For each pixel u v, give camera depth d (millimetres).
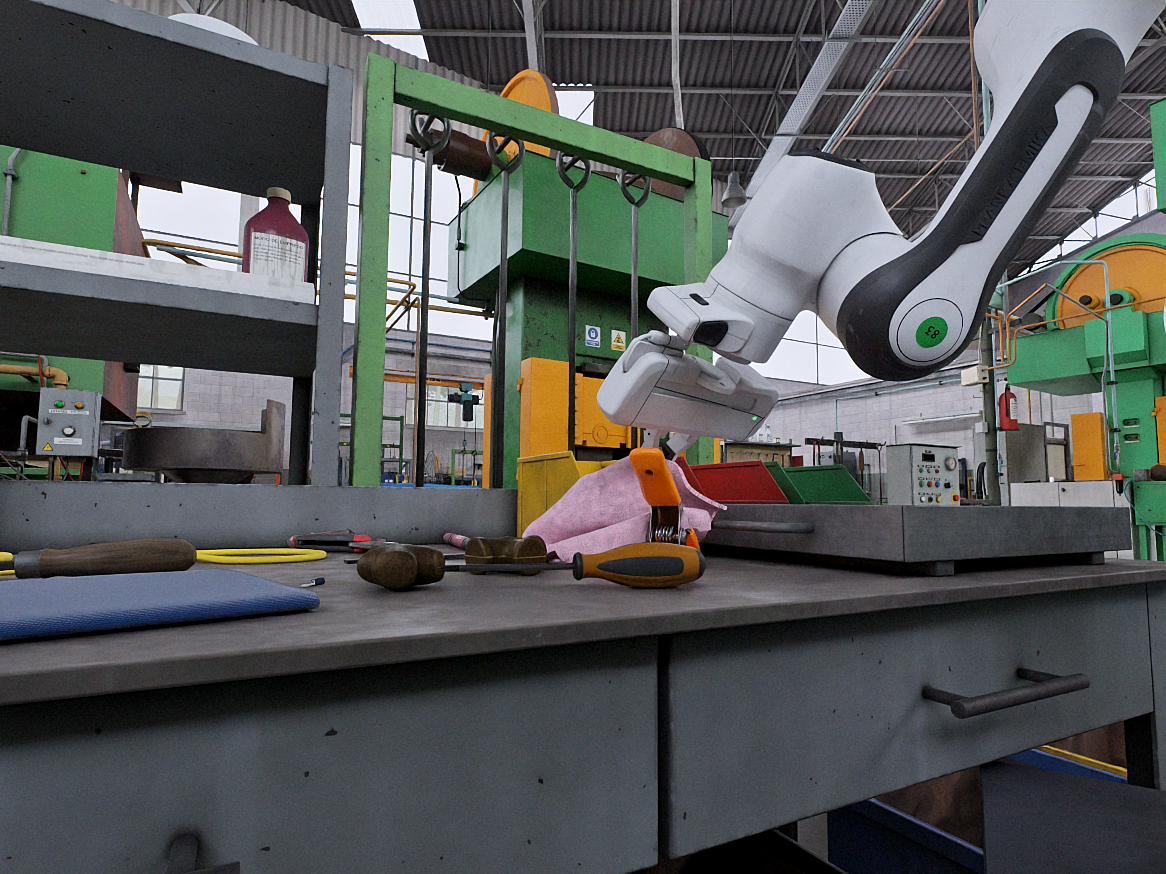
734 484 1011
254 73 926
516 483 3853
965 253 465
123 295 817
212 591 357
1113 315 6386
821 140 14423
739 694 412
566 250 3659
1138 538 5746
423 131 1150
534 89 3924
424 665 321
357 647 280
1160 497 5538
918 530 526
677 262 4098
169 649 261
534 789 343
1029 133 439
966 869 942
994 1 486
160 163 1176
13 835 245
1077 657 602
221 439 3059
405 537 891
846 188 514
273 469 3299
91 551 474
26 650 257
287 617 334
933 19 11532
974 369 7055
